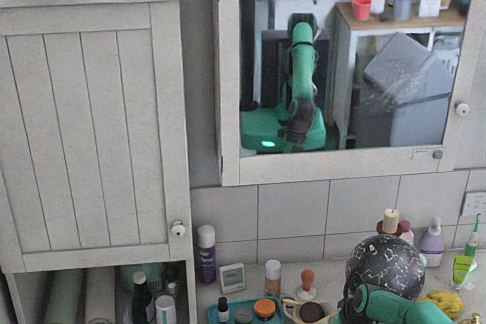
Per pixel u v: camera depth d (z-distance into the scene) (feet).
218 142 5.511
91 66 4.105
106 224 4.804
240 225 6.426
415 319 3.772
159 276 5.991
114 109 4.288
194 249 6.534
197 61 5.441
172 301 5.610
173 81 4.196
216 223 6.380
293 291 6.428
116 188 4.636
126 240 4.907
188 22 5.245
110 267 6.117
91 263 4.966
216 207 6.271
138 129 4.390
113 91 4.216
